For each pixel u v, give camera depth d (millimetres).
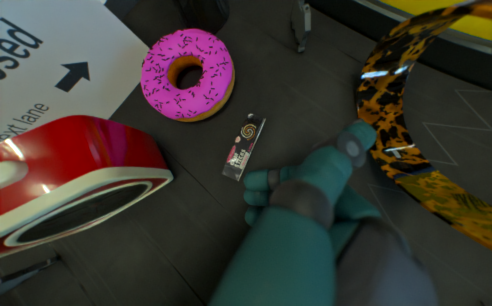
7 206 113
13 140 121
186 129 203
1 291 182
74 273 191
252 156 187
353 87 185
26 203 112
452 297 148
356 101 176
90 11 176
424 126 170
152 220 190
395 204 162
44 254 198
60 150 117
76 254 194
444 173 161
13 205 113
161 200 192
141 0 243
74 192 111
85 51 184
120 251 188
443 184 131
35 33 165
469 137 164
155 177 155
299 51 196
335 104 185
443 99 172
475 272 149
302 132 184
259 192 117
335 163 67
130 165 135
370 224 57
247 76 204
